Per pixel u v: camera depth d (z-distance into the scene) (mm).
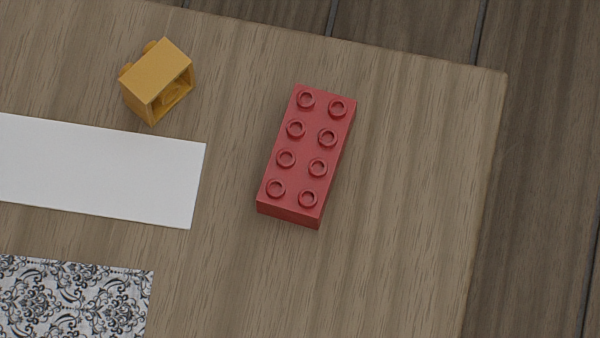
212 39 816
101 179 790
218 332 768
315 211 767
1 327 767
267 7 1612
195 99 806
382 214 787
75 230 784
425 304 772
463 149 798
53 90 807
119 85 808
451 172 794
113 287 773
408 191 791
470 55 1608
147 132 800
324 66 812
